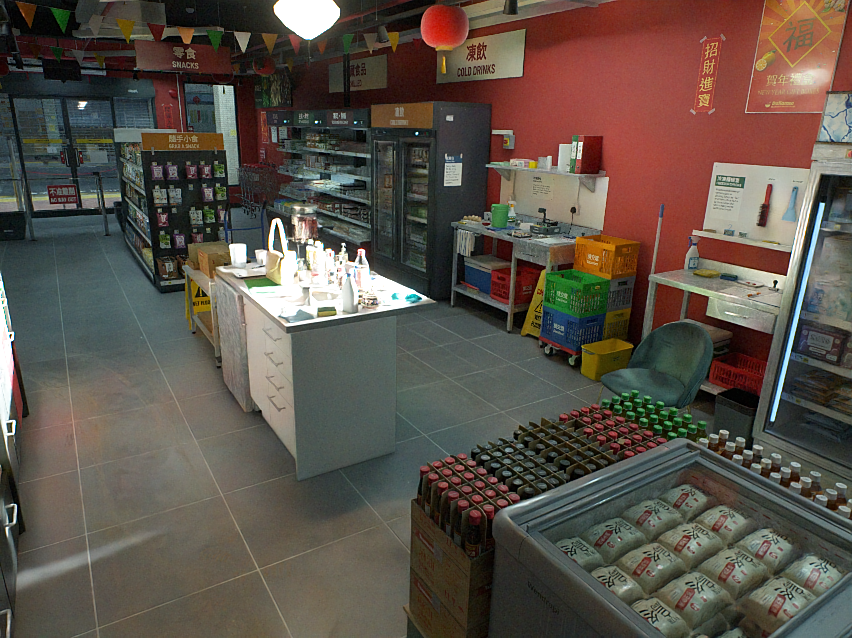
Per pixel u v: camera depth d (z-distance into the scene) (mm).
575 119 5117
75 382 4213
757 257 3947
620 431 2125
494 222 5520
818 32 3436
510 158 5908
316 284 3573
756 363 4059
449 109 5720
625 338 4840
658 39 4331
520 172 5807
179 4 7457
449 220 6082
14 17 7970
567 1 4340
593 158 4884
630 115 4635
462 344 5116
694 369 3285
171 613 2253
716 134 4064
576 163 4872
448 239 6142
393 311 3134
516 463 1889
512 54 5646
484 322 5704
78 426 3611
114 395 4028
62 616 2225
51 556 2530
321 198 9056
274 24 8857
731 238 3930
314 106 9878
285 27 9117
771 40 3662
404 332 5381
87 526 2724
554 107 5305
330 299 3270
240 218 11535
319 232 8341
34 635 2139
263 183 11491
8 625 1806
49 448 3362
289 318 2916
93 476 3108
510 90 5762
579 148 4820
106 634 2152
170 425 3649
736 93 3905
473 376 4466
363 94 8347
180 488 3025
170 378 4315
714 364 3896
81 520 2764
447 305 6219
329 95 9313
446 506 1765
